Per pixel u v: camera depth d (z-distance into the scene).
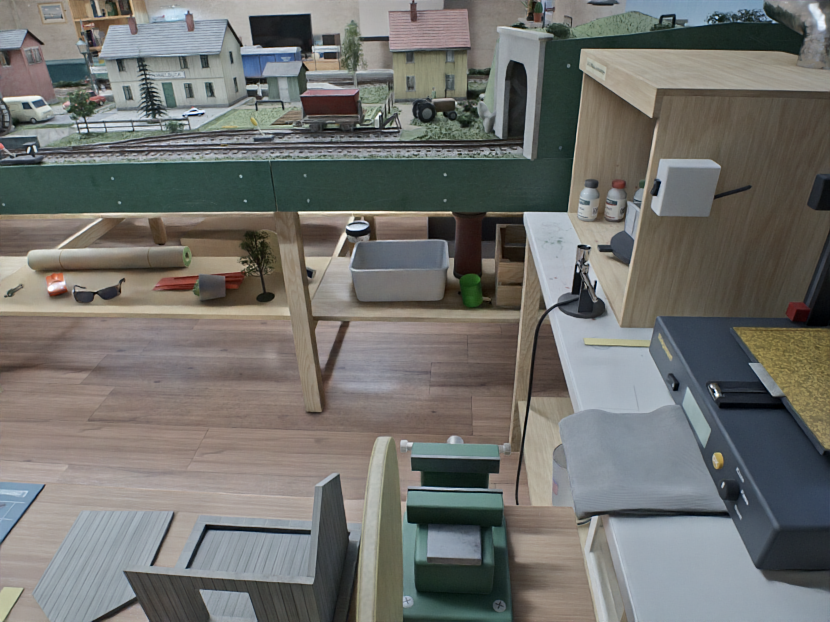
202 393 1.926
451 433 1.730
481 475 0.474
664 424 0.655
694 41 1.144
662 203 0.726
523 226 1.857
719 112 0.694
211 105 2.000
